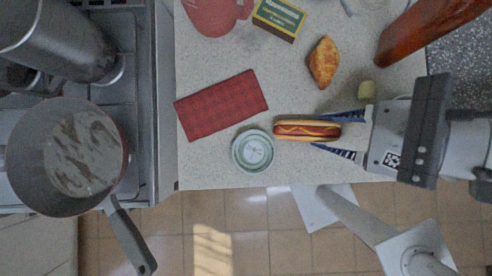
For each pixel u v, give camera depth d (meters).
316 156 0.359
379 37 0.368
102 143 0.356
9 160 0.317
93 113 0.358
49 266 0.928
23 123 0.321
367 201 1.202
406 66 0.365
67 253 1.019
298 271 1.186
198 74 0.366
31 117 0.325
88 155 0.355
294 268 1.187
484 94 0.362
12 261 0.789
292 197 1.205
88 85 0.365
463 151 0.178
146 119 0.399
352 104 0.363
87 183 0.353
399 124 0.235
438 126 0.161
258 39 0.369
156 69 0.416
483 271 1.181
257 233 1.197
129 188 0.393
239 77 0.356
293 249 1.192
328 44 0.337
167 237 1.198
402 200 1.201
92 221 1.204
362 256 1.188
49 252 0.931
